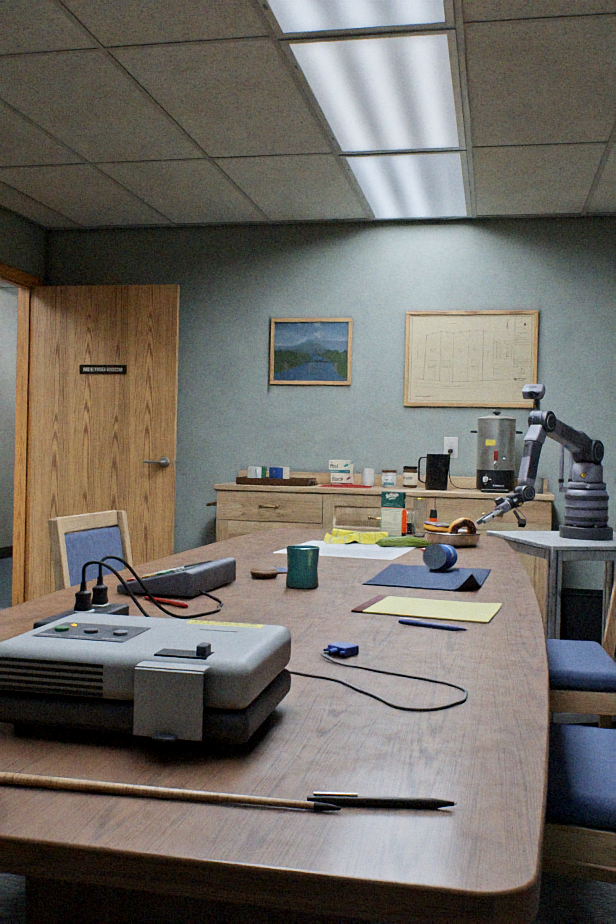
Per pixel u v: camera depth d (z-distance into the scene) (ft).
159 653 3.320
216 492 18.719
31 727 3.479
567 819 5.234
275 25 9.684
